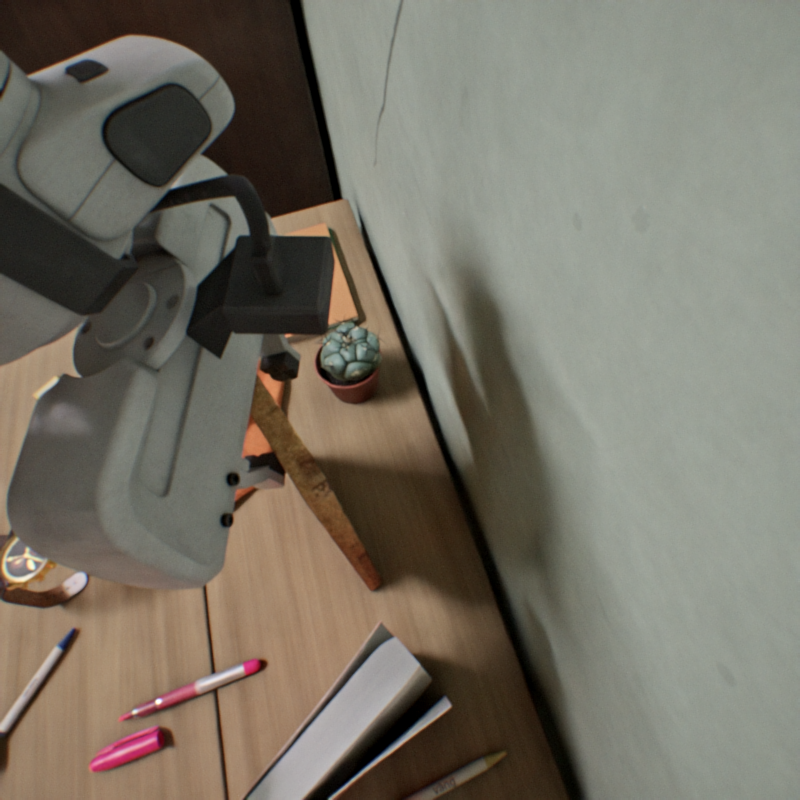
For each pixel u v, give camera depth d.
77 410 0.189
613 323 0.148
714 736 0.160
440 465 0.525
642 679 0.205
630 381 0.149
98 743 0.426
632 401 0.151
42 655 0.463
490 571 0.516
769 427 0.102
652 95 0.107
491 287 0.249
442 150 0.261
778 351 0.094
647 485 0.156
